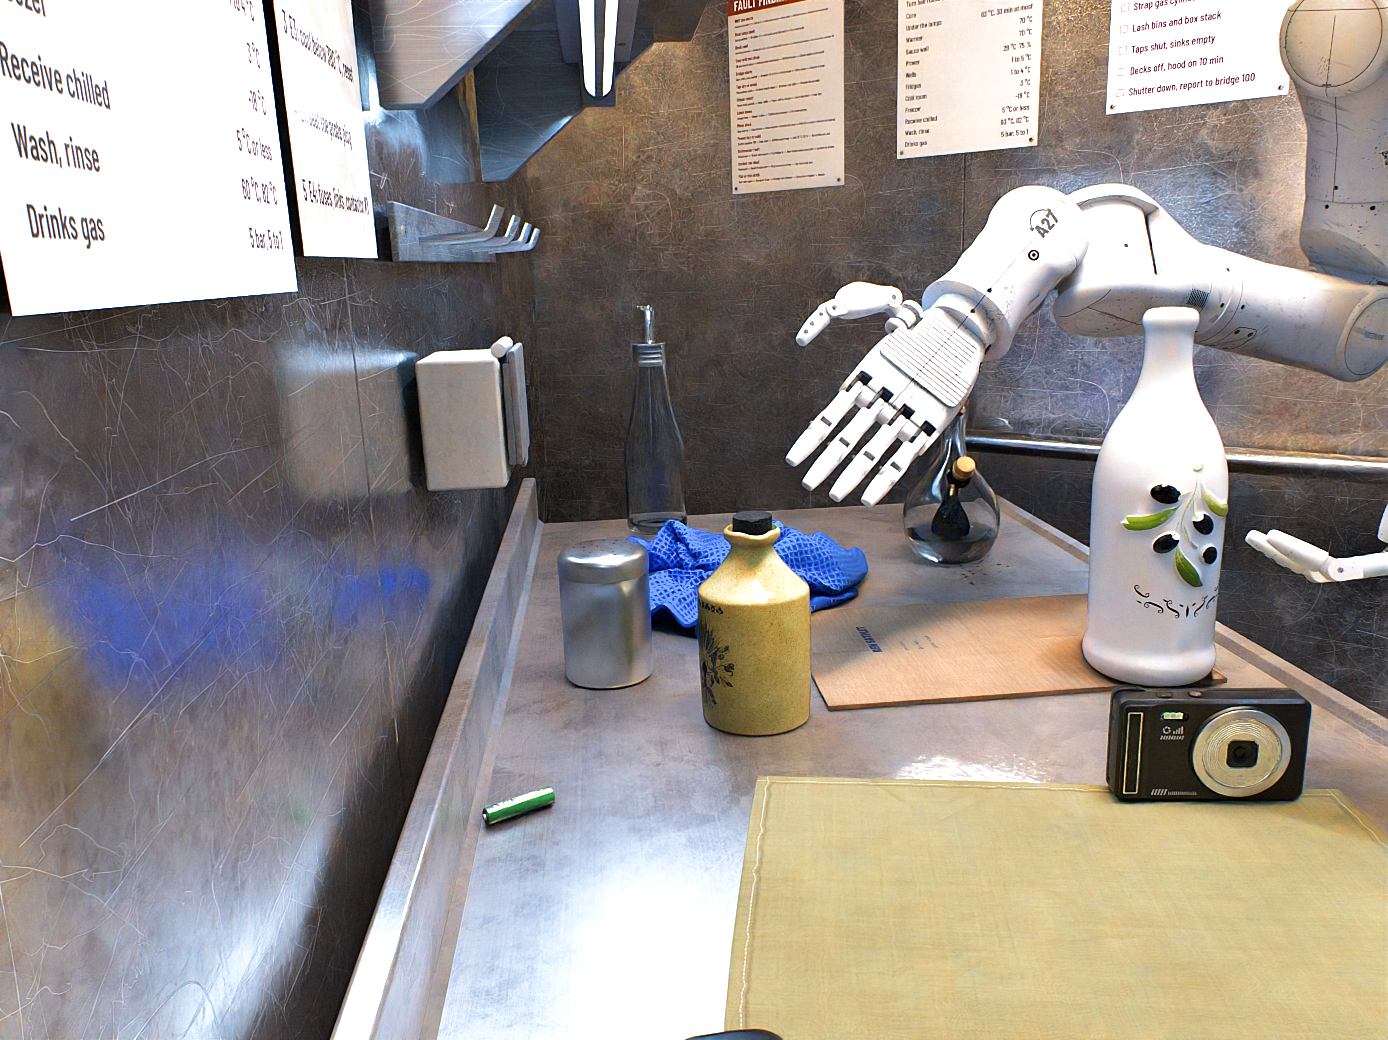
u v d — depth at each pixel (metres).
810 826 0.607
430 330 0.774
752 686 0.715
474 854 0.593
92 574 0.253
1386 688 1.329
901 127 1.559
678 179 1.826
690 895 0.547
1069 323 0.847
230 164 0.348
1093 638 0.790
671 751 0.709
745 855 0.580
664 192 1.850
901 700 0.765
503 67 1.122
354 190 0.526
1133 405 0.749
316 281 0.468
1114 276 0.803
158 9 0.296
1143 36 1.339
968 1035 0.440
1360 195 0.905
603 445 2.069
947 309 0.802
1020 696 0.771
